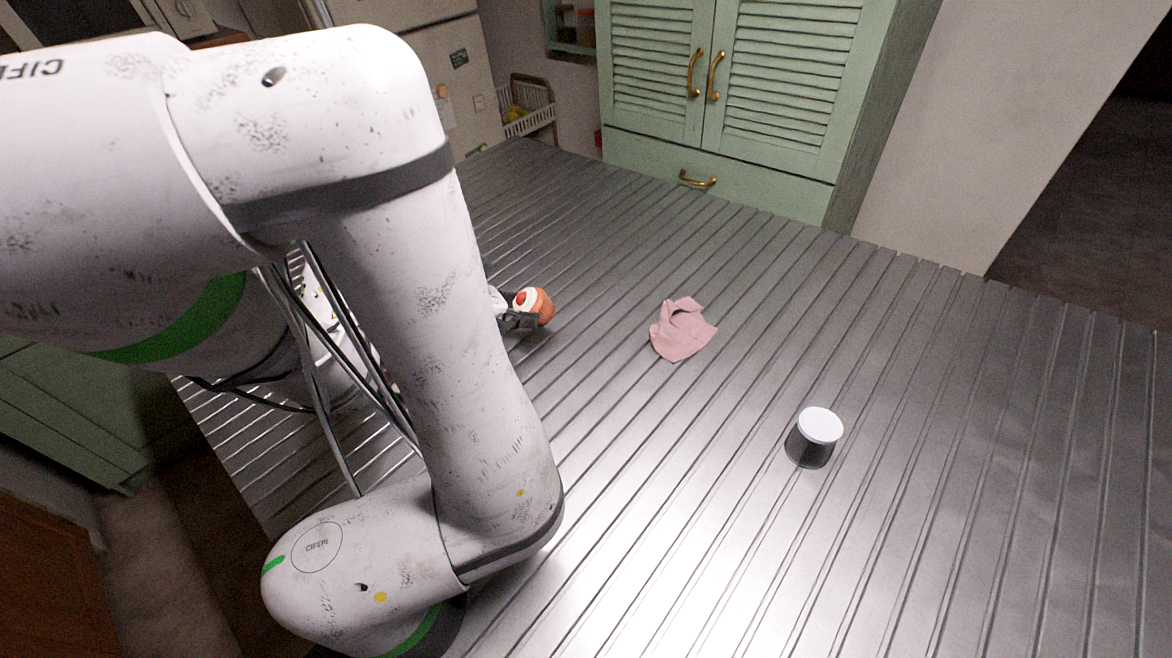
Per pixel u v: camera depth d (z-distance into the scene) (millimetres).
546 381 886
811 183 1196
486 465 397
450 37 1649
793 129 1159
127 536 1611
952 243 1457
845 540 642
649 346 929
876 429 759
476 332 340
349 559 433
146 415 1626
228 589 1458
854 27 955
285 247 300
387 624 465
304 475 782
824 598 595
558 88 2194
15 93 194
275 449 824
